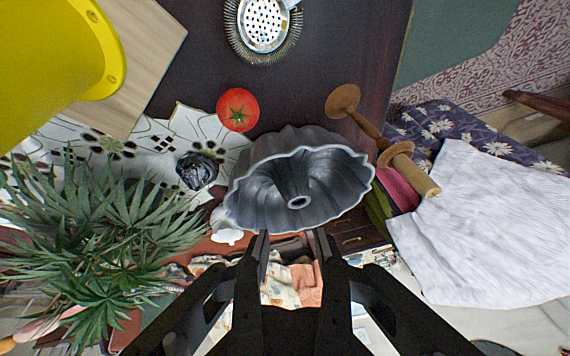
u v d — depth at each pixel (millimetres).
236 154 334
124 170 319
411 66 445
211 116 271
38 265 242
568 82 1107
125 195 243
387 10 211
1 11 106
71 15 150
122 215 238
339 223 1312
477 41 427
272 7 190
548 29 846
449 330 65
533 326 1028
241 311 75
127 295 271
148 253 340
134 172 326
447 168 674
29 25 117
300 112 292
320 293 866
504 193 580
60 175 305
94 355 1646
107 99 222
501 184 597
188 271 1166
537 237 517
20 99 108
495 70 962
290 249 1138
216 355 66
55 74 130
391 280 88
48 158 278
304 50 227
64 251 187
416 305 75
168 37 188
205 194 406
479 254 571
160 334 74
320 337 61
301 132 261
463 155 682
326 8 200
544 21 816
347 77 262
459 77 958
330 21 209
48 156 276
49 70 125
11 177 292
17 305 1761
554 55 953
